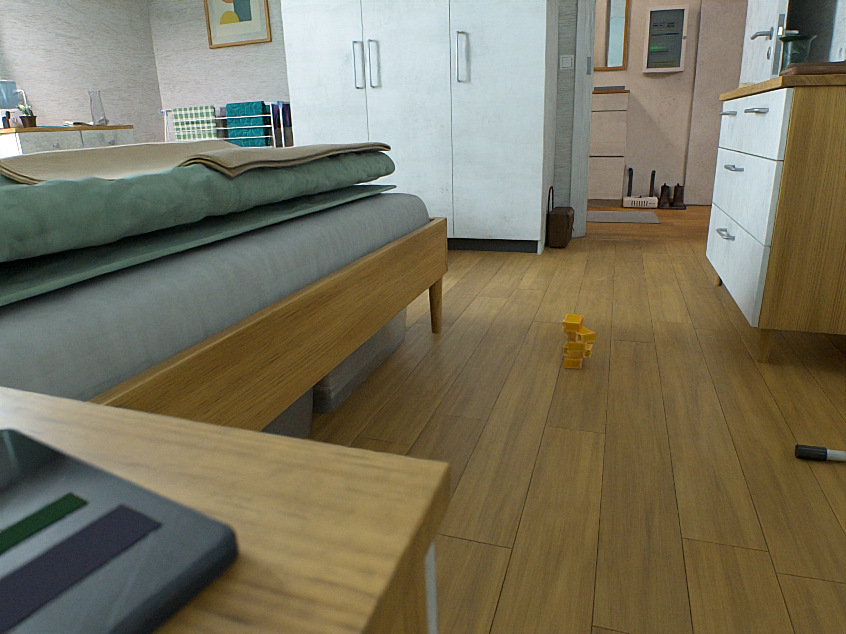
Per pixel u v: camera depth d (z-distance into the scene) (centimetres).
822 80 133.7
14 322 64.0
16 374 59.4
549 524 100.9
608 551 93.7
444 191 317.3
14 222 65.0
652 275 263.2
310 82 322.2
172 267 88.5
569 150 342.7
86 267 77.9
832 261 146.3
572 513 103.5
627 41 460.1
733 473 112.9
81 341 67.1
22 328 62.7
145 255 85.2
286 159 117.9
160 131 427.7
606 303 224.4
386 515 19.2
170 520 17.8
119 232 80.5
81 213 73.7
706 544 94.0
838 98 134.5
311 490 20.7
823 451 114.3
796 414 134.4
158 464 22.6
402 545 17.8
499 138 298.3
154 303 78.4
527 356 175.5
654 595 84.2
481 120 298.3
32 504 18.7
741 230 179.2
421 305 230.1
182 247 92.2
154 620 14.5
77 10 350.4
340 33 307.6
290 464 22.4
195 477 21.7
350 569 16.8
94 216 75.7
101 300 73.1
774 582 85.1
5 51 309.8
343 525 18.8
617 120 458.0
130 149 149.7
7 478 20.2
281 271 106.8
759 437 125.4
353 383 161.0
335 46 310.8
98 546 16.6
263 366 94.1
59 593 14.8
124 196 81.4
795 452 117.5
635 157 486.8
